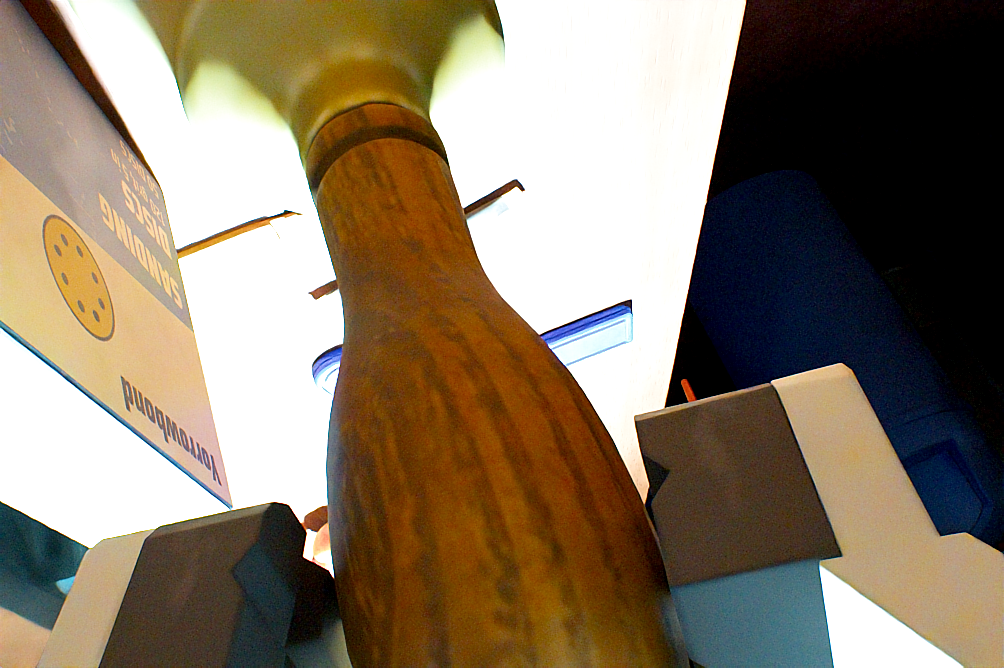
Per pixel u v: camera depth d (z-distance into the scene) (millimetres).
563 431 73
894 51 2280
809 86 2281
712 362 3445
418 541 67
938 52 2343
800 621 55
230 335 458
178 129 344
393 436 73
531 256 490
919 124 2587
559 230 479
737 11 392
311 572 77
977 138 2755
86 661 62
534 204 454
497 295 91
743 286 2436
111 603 66
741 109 2265
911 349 2275
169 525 72
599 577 64
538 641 61
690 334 3190
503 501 67
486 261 480
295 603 73
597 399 665
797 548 53
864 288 2354
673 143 451
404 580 66
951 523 2144
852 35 2177
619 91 408
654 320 595
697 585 53
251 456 565
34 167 244
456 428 71
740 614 55
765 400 62
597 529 67
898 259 3254
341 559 73
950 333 3115
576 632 62
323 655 73
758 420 61
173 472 267
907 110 2510
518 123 403
